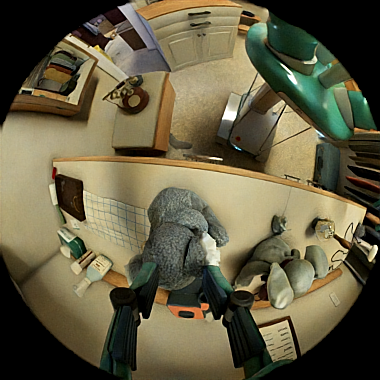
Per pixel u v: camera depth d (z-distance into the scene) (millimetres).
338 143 593
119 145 718
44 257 248
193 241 135
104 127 686
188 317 225
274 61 117
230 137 837
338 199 212
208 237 131
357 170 284
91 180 312
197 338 202
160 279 116
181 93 967
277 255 207
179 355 125
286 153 974
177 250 135
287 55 81
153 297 61
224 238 230
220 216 285
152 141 700
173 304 225
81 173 313
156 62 858
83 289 220
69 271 309
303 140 889
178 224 183
